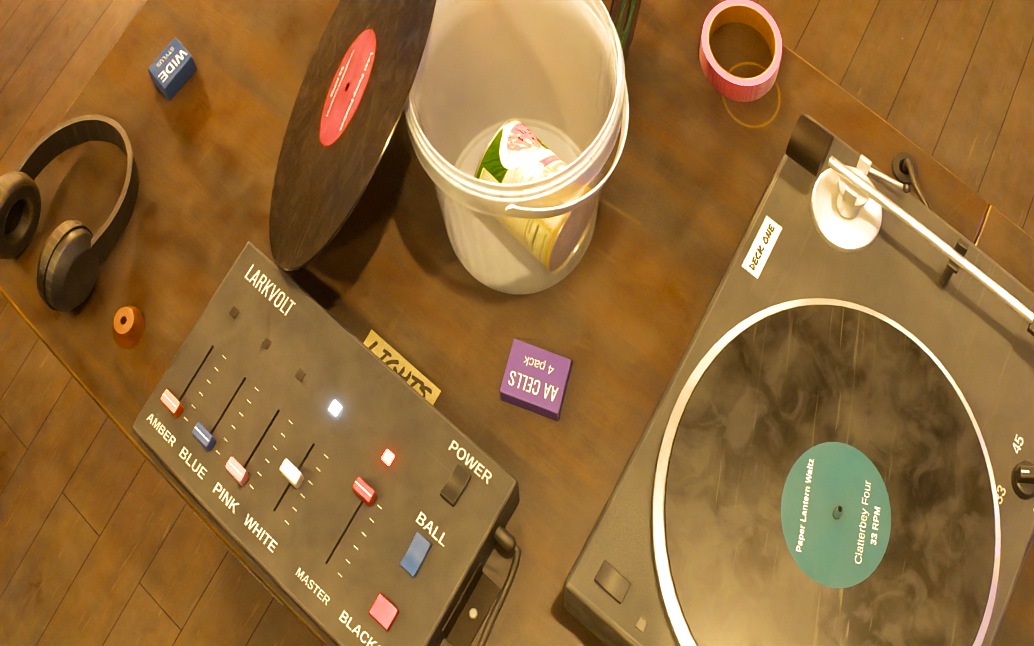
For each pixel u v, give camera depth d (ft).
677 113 3.675
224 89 3.776
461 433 3.149
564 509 3.232
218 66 3.811
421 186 3.611
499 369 3.387
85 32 7.571
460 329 3.436
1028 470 2.831
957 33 7.311
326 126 3.346
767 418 2.909
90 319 3.492
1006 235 3.485
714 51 3.756
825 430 2.891
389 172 3.634
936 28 7.327
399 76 2.978
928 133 7.037
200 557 6.233
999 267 3.123
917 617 2.708
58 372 6.660
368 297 3.483
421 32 2.952
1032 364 3.013
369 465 3.124
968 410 2.922
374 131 2.996
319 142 3.353
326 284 3.504
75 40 7.552
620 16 3.374
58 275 3.308
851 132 3.633
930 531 2.783
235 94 3.766
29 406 6.586
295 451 3.144
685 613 2.742
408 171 3.632
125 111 3.766
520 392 3.295
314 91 3.570
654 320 3.424
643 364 3.377
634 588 2.849
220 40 3.850
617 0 3.249
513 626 3.120
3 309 6.828
